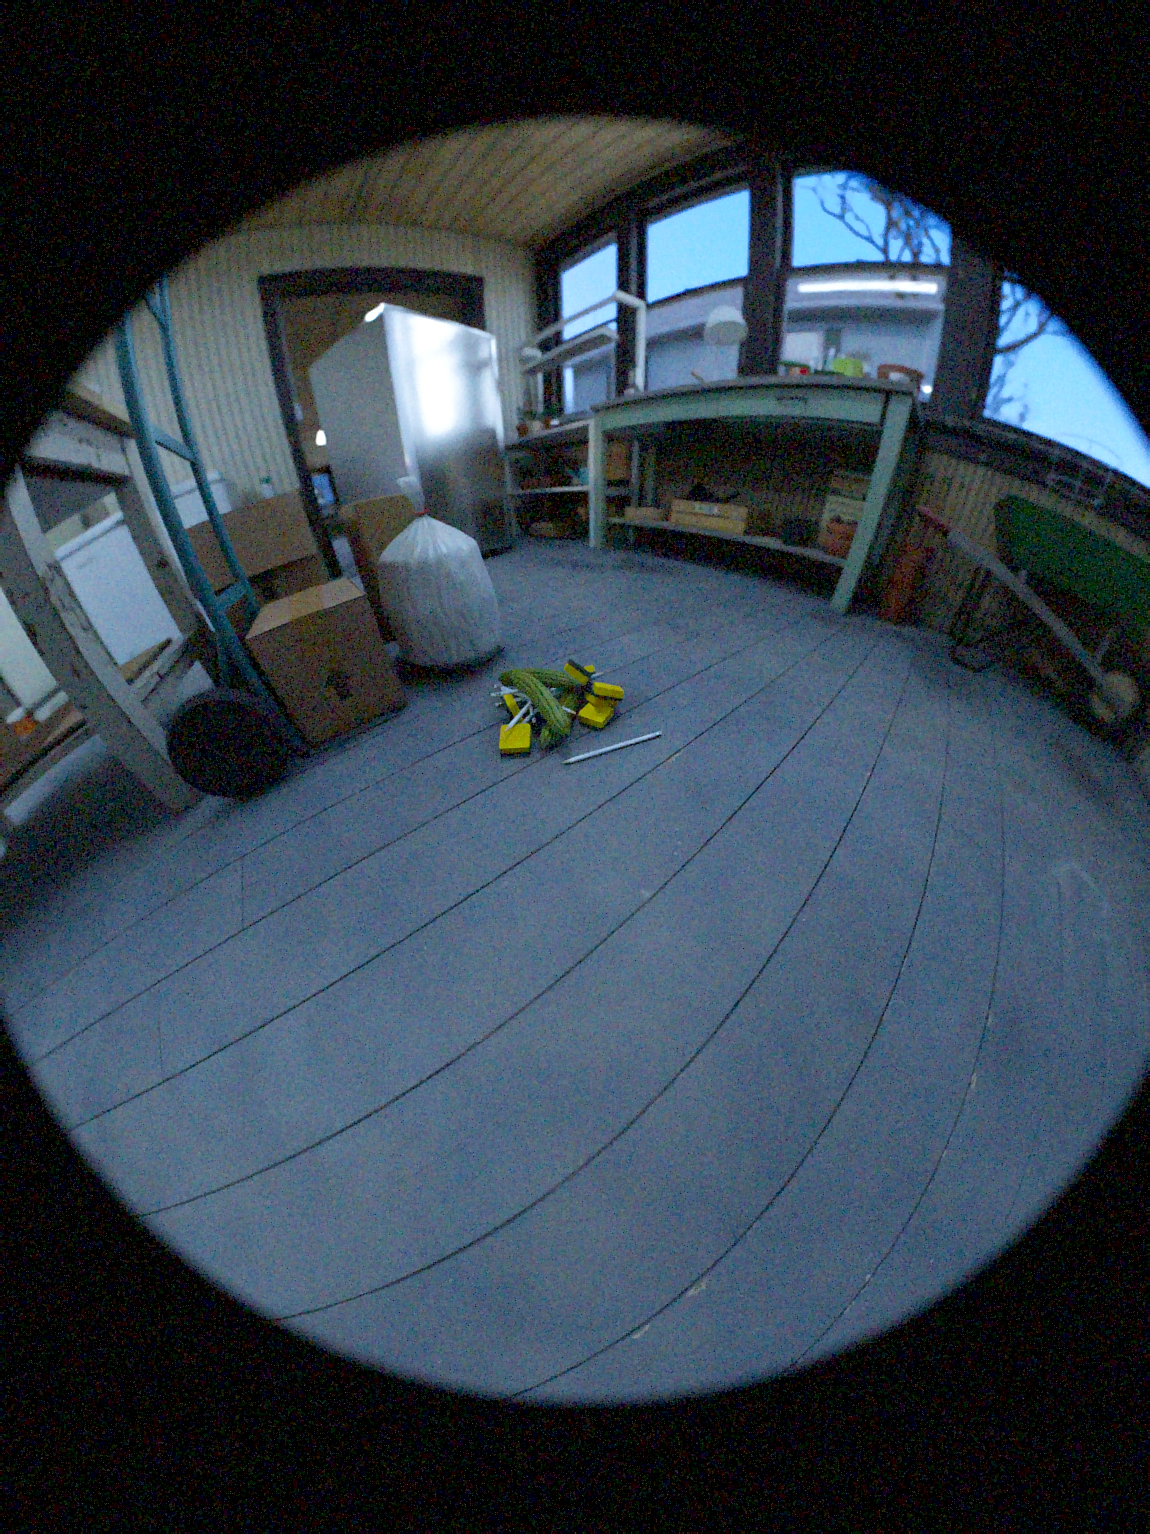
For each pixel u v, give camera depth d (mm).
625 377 1578
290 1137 150
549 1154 174
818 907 315
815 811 412
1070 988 164
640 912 325
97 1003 155
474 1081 213
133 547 770
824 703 613
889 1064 190
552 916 324
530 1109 199
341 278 767
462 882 351
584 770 480
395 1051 224
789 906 319
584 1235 128
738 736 534
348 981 264
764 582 1399
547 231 970
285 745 445
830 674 710
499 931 312
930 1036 196
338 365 874
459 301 1762
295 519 528
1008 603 829
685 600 1108
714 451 1523
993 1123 113
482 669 726
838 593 1063
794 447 1213
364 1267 84
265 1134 144
